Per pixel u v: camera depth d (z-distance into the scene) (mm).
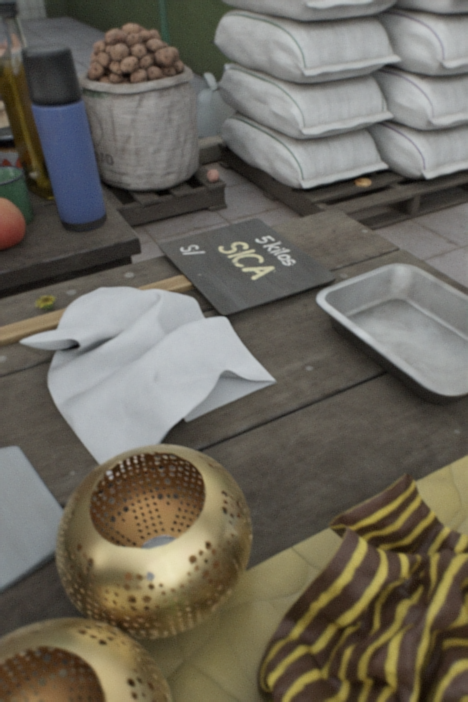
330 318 645
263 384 579
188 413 547
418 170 2605
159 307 607
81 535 343
